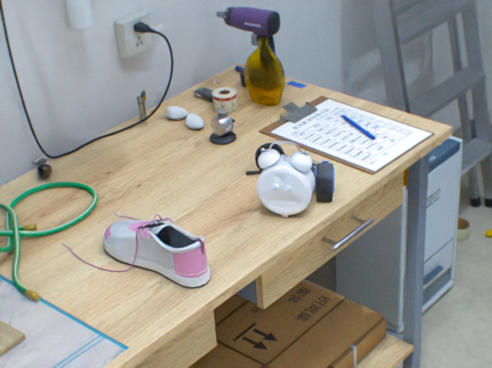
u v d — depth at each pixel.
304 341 2.534
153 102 2.503
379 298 2.902
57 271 1.906
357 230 2.116
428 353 2.856
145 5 2.377
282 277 2.031
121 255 1.904
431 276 2.917
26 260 1.943
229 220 2.020
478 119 3.334
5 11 2.082
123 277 1.876
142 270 1.891
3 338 1.723
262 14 2.417
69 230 2.025
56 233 2.018
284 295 2.700
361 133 2.282
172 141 2.319
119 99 2.411
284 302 2.674
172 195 2.115
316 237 2.081
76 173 2.220
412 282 2.516
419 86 3.487
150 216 2.051
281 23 2.791
